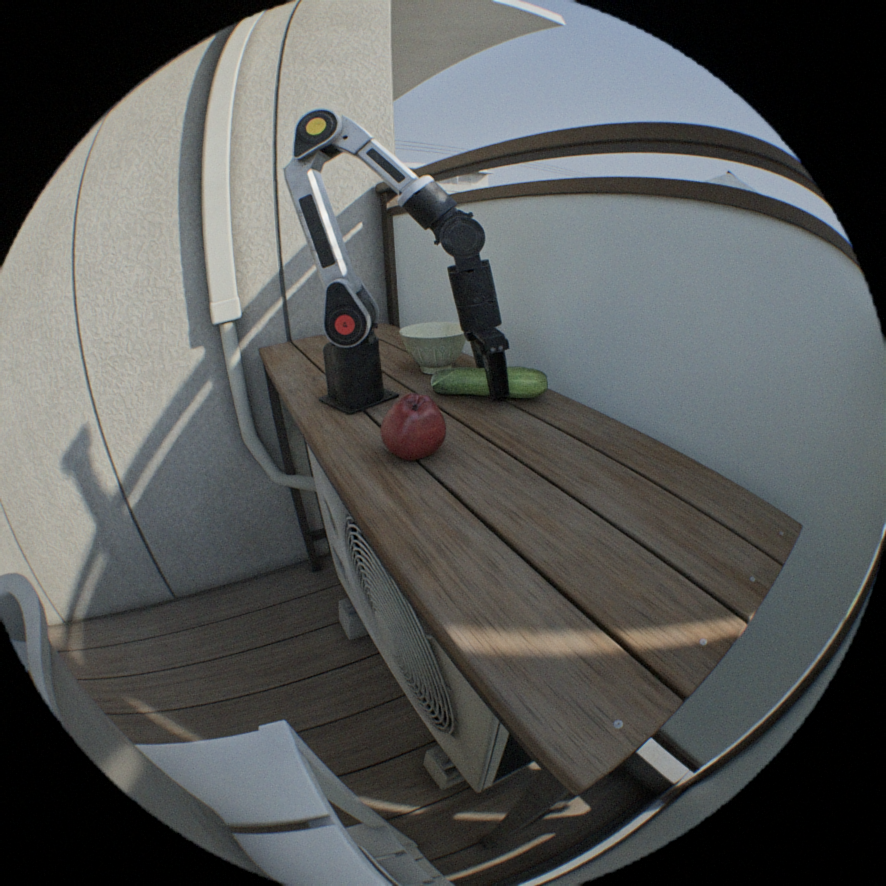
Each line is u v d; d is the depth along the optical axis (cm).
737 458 40.0
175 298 86.7
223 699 84.8
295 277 100.8
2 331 52.7
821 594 27.4
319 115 38.9
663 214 39.1
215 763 12.6
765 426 35.4
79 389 79.5
